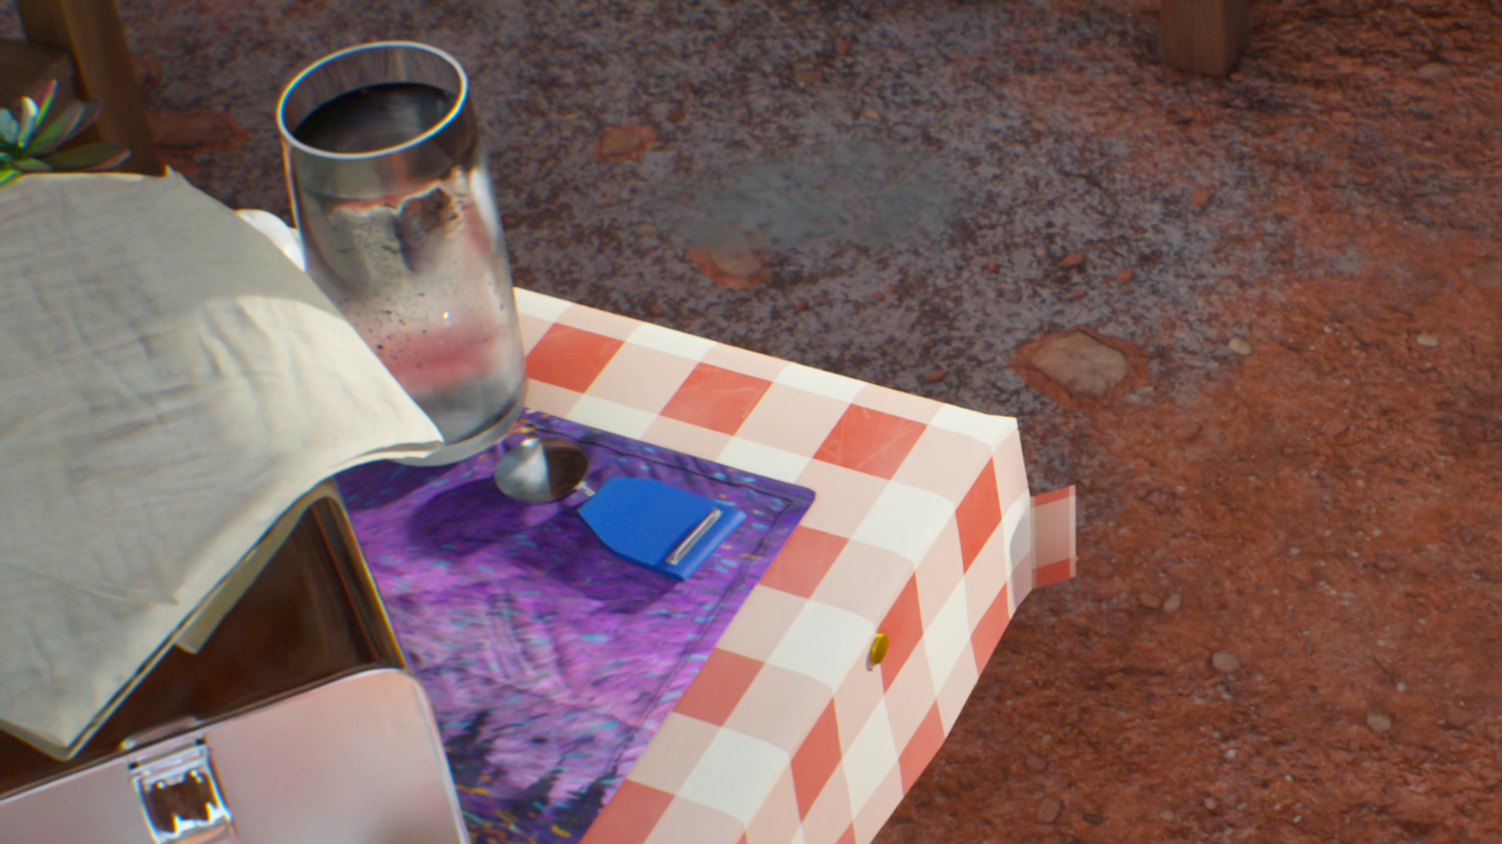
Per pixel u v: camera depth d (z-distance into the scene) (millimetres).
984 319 2246
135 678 845
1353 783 1927
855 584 1012
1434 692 1977
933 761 1945
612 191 2366
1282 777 1929
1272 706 1972
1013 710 1975
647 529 1026
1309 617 2028
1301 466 2128
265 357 935
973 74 2459
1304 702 1974
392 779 881
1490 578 2044
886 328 2242
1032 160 2377
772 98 2442
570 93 2460
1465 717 1962
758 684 982
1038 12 2517
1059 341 2219
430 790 891
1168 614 2032
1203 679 1990
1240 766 1936
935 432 1063
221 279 961
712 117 2427
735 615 1004
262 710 835
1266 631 2019
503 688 983
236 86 2488
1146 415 2166
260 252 979
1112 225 2319
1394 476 2116
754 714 973
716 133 2412
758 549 1024
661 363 1092
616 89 2462
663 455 1057
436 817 899
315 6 2564
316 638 854
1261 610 2032
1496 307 2241
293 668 846
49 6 2236
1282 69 2452
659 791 951
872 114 2422
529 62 2490
